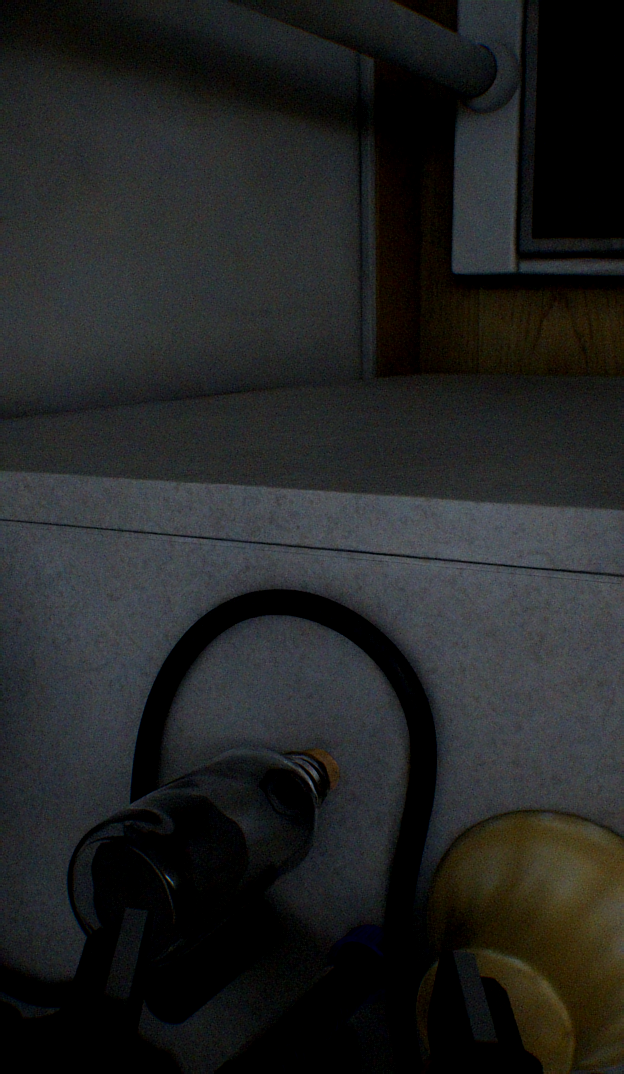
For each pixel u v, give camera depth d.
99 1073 0.200
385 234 1.050
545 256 1.044
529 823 0.341
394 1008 0.363
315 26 0.737
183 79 0.796
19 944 0.467
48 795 0.443
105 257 0.743
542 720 0.340
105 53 0.724
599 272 0.989
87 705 0.425
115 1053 0.209
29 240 0.683
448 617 0.349
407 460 0.435
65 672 0.427
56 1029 0.221
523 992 0.296
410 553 0.351
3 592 0.435
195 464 0.432
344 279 1.016
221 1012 0.421
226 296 0.864
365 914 0.382
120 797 0.425
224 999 0.419
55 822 0.444
